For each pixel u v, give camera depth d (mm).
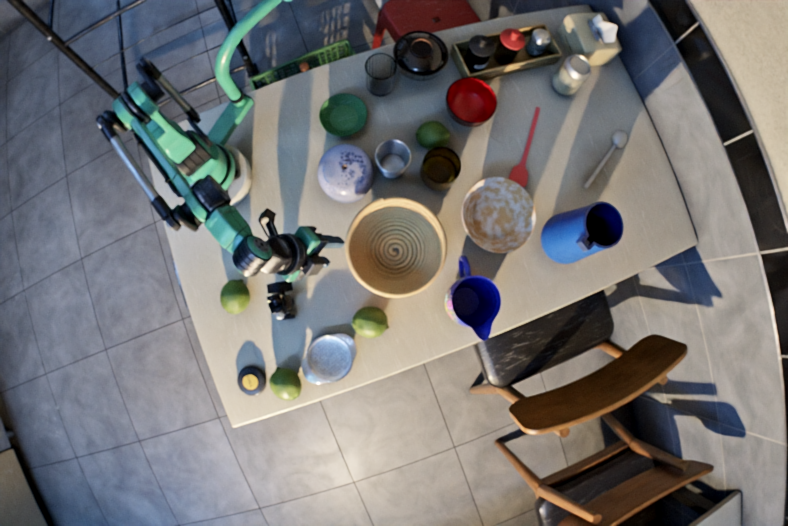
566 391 1080
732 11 597
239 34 719
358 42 1790
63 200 1733
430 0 1341
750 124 689
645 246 1012
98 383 1693
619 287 1552
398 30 1332
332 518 1682
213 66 1775
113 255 1724
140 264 1724
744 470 967
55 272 1714
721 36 665
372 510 1687
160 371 1702
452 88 978
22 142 1744
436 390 1718
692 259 1070
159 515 1665
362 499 1689
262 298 990
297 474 1691
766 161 681
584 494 1255
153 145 584
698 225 1000
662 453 1098
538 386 1725
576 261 1006
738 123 727
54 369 1690
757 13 534
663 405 1432
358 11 1799
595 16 954
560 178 1016
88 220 1730
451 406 1716
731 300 940
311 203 1003
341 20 1795
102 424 1682
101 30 1782
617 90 1033
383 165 1006
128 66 1772
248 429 1697
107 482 1667
